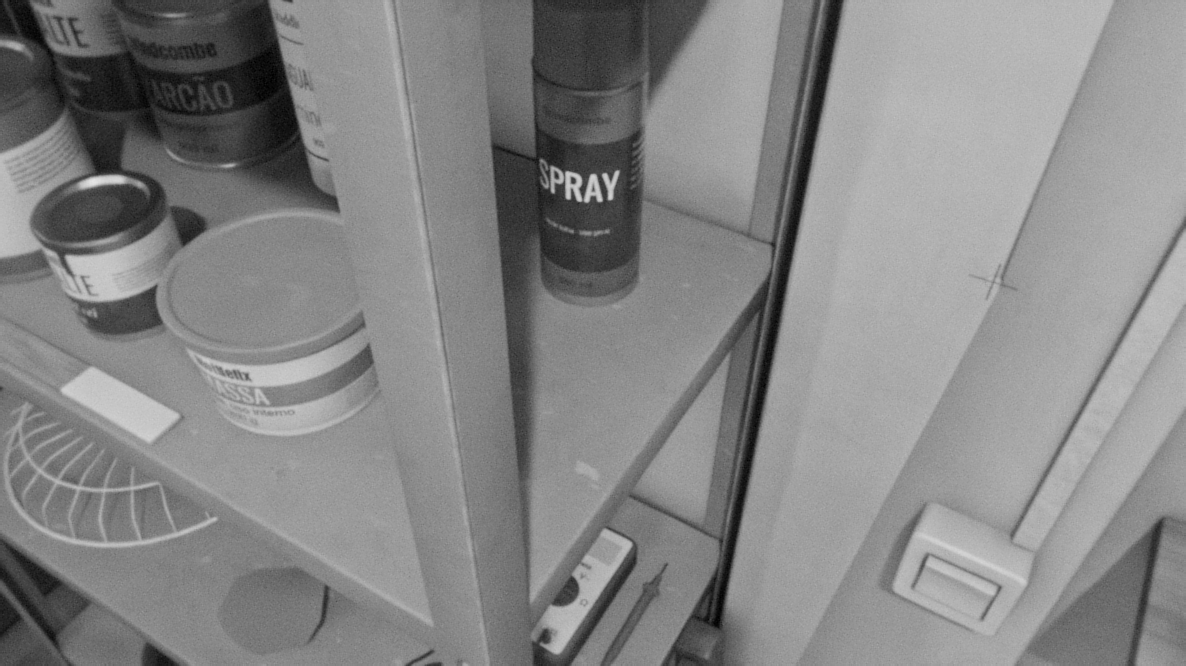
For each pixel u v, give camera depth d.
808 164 0.596
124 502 0.925
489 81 0.704
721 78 0.597
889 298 0.539
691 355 0.569
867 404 0.598
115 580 0.862
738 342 0.724
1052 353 0.504
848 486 0.654
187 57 0.643
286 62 0.617
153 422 0.522
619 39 0.479
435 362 0.289
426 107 0.232
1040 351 0.508
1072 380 0.508
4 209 0.578
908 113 0.465
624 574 0.847
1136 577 0.666
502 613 0.411
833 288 0.556
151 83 0.667
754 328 0.706
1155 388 0.485
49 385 0.546
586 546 0.493
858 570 0.704
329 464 0.507
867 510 0.658
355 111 0.237
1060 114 0.427
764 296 0.637
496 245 0.288
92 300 0.550
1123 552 0.658
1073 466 0.532
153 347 0.571
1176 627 0.561
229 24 0.641
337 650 0.814
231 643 0.818
